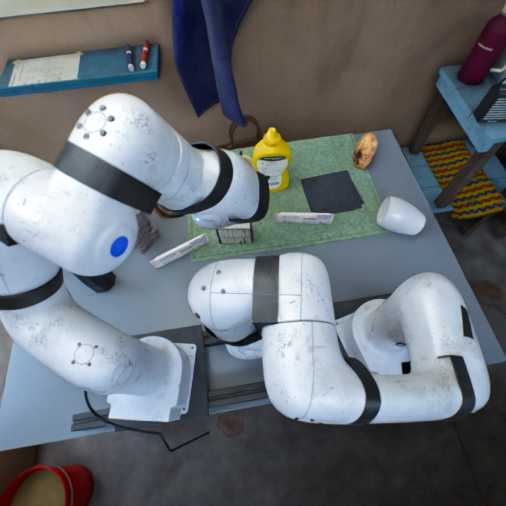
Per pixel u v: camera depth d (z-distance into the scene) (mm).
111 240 252
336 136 929
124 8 917
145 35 988
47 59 986
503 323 1545
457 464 1285
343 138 923
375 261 742
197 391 589
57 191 236
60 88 930
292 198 830
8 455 1197
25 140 1271
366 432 1347
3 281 331
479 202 1444
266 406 1405
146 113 252
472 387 319
